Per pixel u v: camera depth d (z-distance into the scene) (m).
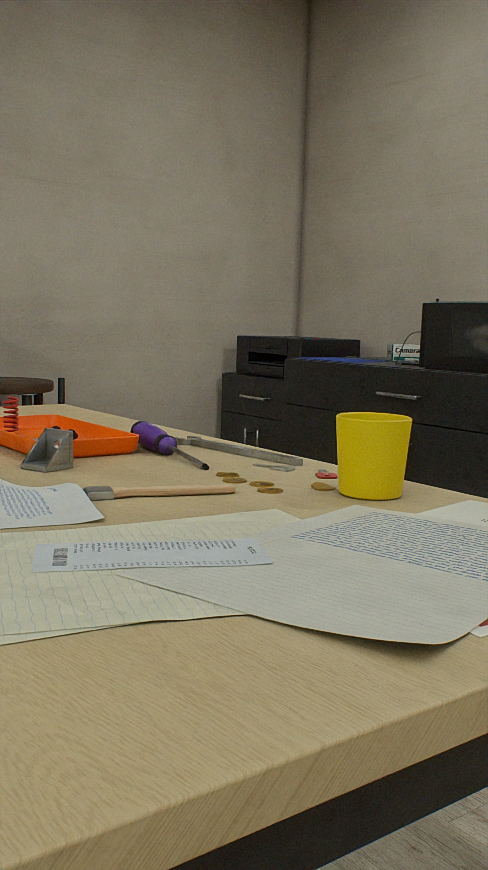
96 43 3.302
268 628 0.465
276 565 0.575
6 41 3.098
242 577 0.548
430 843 1.526
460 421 2.551
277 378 3.521
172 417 3.723
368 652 0.436
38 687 0.385
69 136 3.282
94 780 0.311
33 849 0.271
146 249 3.542
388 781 0.423
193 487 0.801
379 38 3.570
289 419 3.176
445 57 3.311
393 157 3.545
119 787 0.306
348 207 3.768
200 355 3.770
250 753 0.332
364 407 2.864
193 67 3.568
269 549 0.612
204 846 0.309
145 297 3.567
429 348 2.693
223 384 3.785
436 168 3.373
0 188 3.148
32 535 0.637
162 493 0.790
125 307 3.517
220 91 3.661
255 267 3.890
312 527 0.684
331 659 0.426
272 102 3.831
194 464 0.968
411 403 2.699
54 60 3.211
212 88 3.635
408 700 0.383
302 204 4.004
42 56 3.182
